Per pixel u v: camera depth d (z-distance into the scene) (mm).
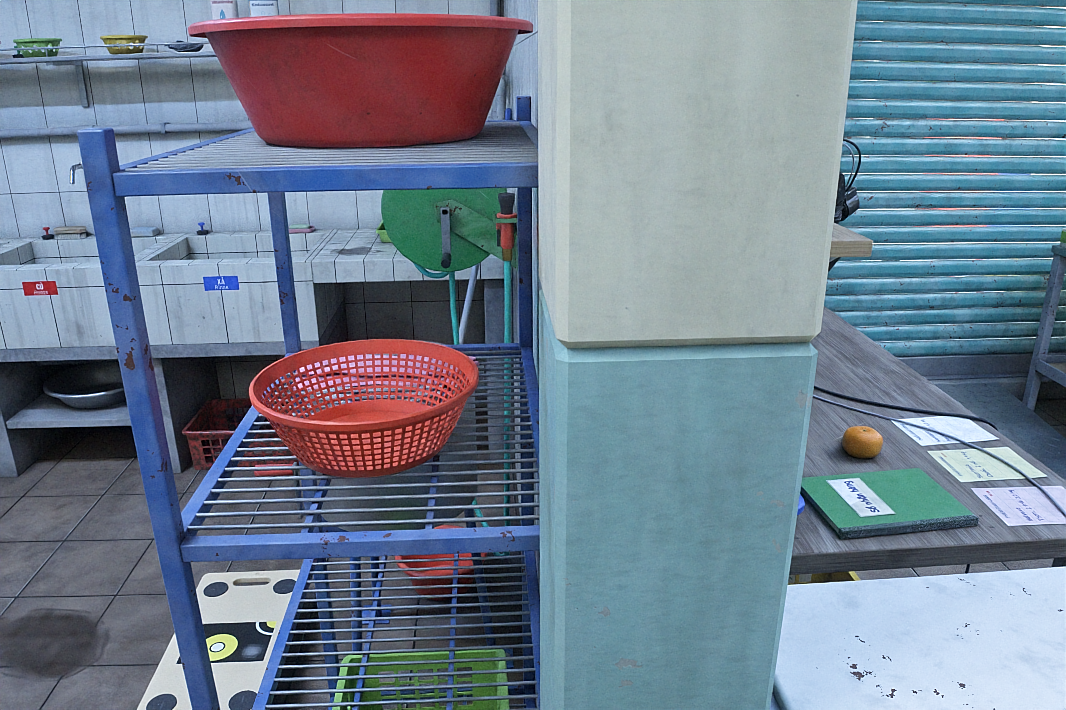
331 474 991
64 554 2470
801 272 566
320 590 1417
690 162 534
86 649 2051
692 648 676
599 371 582
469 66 892
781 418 605
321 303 2859
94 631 2125
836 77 521
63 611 2204
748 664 686
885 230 3342
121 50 2763
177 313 2734
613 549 636
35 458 3064
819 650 855
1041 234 3388
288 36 812
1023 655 838
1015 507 1132
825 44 513
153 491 822
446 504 1711
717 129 528
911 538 1064
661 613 661
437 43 844
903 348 3532
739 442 610
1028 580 963
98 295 2694
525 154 823
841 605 927
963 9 3046
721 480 620
